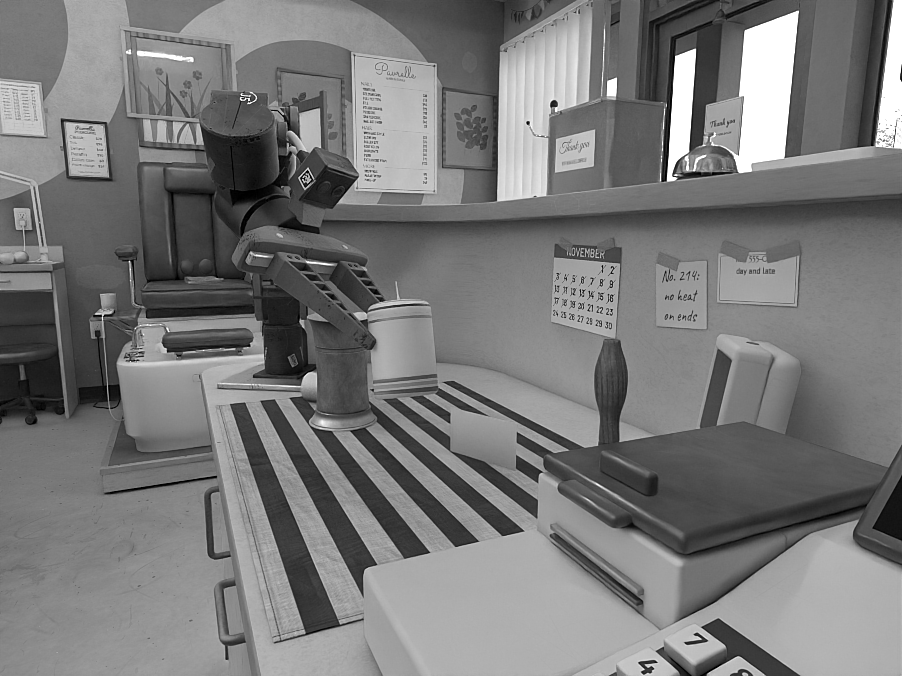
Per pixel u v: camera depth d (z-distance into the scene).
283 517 0.510
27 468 2.619
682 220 0.675
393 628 0.296
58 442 2.951
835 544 0.298
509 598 0.315
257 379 0.977
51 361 3.549
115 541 1.989
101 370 3.625
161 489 2.399
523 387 0.968
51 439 2.995
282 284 0.466
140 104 3.527
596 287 0.819
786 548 0.310
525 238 0.979
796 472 0.355
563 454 0.383
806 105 2.376
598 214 0.767
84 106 3.432
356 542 0.469
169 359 2.476
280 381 0.964
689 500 0.316
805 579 0.284
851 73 2.234
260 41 3.758
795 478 0.346
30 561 1.869
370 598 0.331
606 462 0.347
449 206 1.065
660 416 0.726
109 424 3.236
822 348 0.538
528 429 0.749
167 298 2.957
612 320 0.793
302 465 0.627
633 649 0.264
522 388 0.961
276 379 0.977
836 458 0.378
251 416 0.800
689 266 0.669
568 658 0.270
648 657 0.245
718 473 0.353
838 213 0.518
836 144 2.279
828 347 0.533
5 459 2.726
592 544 0.339
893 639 0.245
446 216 1.071
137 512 2.199
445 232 1.119
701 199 0.600
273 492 0.561
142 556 1.895
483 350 1.110
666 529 0.289
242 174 0.496
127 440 2.651
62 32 3.342
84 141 3.449
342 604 0.389
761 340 0.593
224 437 0.715
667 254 0.699
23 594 1.697
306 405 0.854
